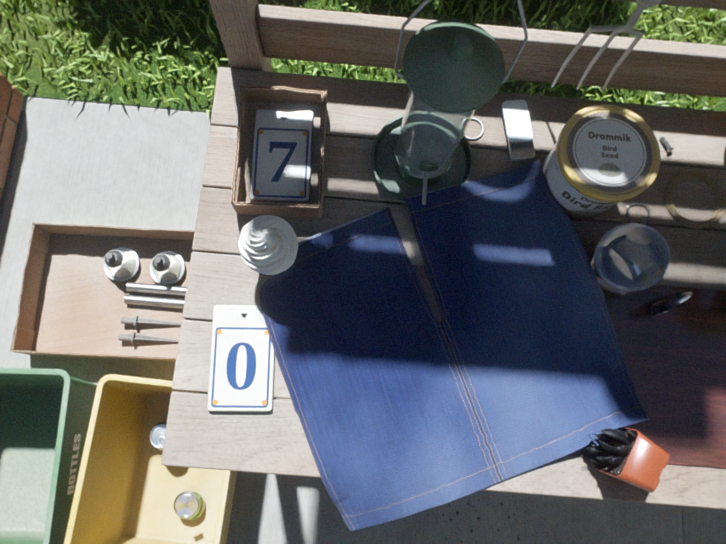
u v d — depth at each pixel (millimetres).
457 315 728
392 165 771
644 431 709
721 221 773
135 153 1720
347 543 1508
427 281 740
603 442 660
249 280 735
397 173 768
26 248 1648
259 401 695
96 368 1583
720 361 730
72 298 1617
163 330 1607
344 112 789
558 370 718
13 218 1665
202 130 1743
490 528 1528
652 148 674
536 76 793
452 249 748
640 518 1546
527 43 725
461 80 534
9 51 1742
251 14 694
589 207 702
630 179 664
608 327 728
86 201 1683
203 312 724
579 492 693
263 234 628
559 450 693
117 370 1583
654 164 669
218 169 765
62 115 1738
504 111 785
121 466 1443
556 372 717
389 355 715
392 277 736
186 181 1707
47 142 1718
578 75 783
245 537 1503
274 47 774
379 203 763
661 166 788
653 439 707
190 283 731
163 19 1811
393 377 709
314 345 715
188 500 1461
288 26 729
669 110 806
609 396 708
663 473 701
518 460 694
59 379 1404
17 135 1722
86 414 1434
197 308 725
